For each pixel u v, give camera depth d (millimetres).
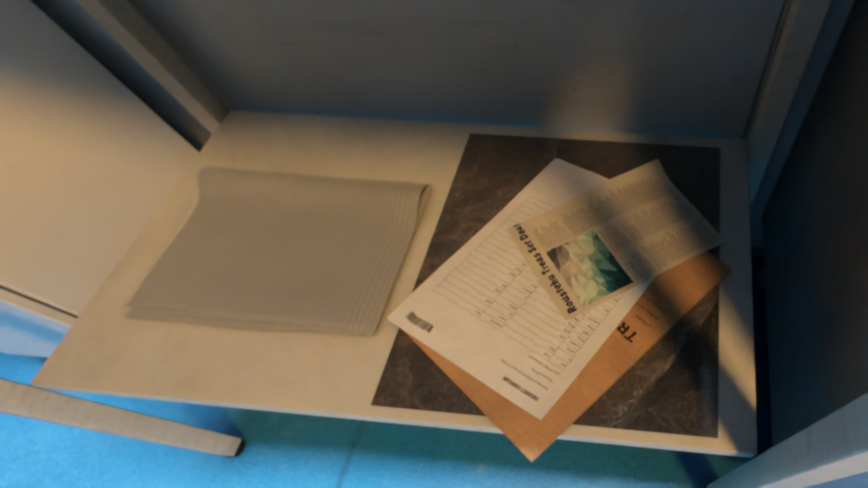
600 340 348
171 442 458
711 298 370
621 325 355
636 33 386
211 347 358
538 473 527
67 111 401
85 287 425
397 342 356
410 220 404
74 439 553
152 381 345
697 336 355
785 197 477
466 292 371
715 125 463
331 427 555
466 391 332
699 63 405
